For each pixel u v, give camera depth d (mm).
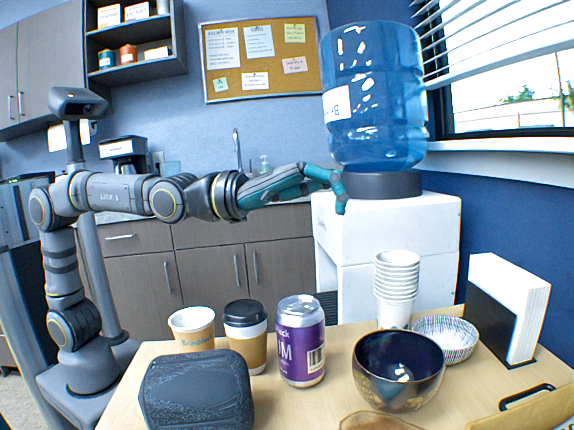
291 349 389
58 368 699
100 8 1321
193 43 1615
